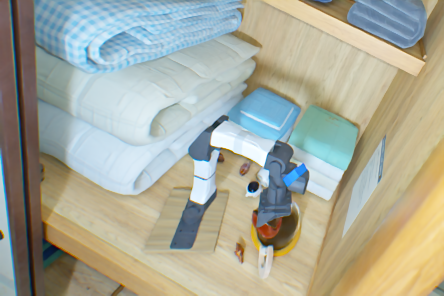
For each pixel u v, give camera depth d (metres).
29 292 0.818
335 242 0.869
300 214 1.116
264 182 1.116
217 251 0.885
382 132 0.972
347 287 0.506
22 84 0.544
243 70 1.259
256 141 0.757
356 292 0.459
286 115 1.293
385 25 0.849
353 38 0.870
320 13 0.868
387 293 0.426
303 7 0.875
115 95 0.758
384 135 0.918
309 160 1.156
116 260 0.767
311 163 1.155
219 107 1.202
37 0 0.671
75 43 0.647
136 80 0.801
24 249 0.729
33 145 0.621
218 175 1.119
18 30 0.499
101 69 0.732
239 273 0.858
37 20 0.668
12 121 0.557
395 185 0.584
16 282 0.769
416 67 0.853
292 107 1.389
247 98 1.315
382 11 0.841
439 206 0.356
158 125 0.875
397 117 0.860
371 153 0.984
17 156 0.599
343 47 1.316
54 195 0.839
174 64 0.939
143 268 0.775
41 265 0.813
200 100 1.054
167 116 0.918
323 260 0.913
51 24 0.663
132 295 1.222
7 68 0.507
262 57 1.433
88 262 0.791
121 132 0.761
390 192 0.594
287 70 1.424
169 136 0.952
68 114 0.865
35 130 0.610
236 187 1.105
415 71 0.858
